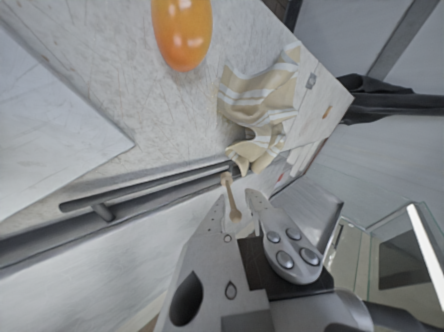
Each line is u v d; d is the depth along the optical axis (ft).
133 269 0.588
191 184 0.676
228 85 0.498
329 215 2.376
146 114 0.384
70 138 0.280
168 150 0.492
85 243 0.374
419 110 2.004
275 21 0.490
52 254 0.337
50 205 0.354
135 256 0.548
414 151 2.325
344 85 2.795
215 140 0.622
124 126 0.365
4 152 0.236
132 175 0.455
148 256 0.609
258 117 0.563
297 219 2.120
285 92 0.661
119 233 0.430
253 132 0.655
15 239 0.357
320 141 2.665
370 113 2.577
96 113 0.285
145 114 0.382
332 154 3.389
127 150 0.403
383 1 2.157
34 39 0.221
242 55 0.478
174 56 0.283
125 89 0.326
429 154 2.208
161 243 0.621
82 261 0.397
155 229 0.537
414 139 2.289
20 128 0.234
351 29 2.526
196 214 0.685
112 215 0.434
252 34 0.460
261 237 0.193
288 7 3.236
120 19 0.265
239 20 0.409
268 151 0.708
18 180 0.265
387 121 2.482
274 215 0.206
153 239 0.564
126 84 0.320
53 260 0.340
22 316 0.368
